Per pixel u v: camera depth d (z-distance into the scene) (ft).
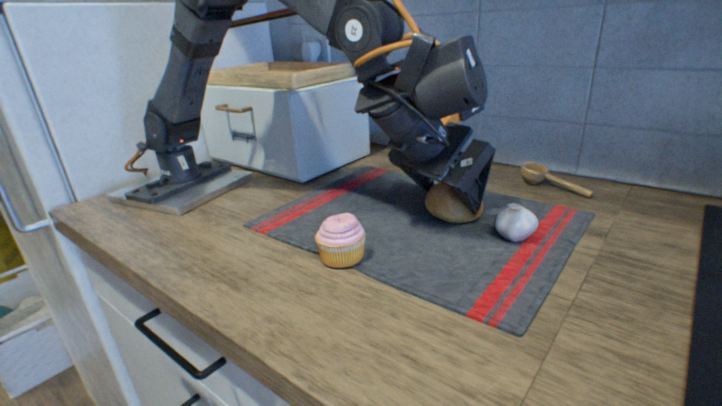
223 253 1.783
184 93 2.078
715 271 1.439
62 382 5.015
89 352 3.354
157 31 2.648
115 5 2.433
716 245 1.592
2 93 2.128
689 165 2.025
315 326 1.318
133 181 2.738
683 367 1.089
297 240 1.825
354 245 1.571
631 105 2.085
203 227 2.031
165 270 1.681
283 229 1.932
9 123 2.187
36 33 2.178
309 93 2.377
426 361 1.157
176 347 1.933
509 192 2.218
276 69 3.159
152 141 2.292
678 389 1.028
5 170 2.736
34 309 5.669
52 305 3.737
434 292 1.424
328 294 1.470
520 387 1.059
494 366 1.127
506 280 1.465
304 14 1.494
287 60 3.550
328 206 2.147
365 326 1.304
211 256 1.765
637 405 0.993
